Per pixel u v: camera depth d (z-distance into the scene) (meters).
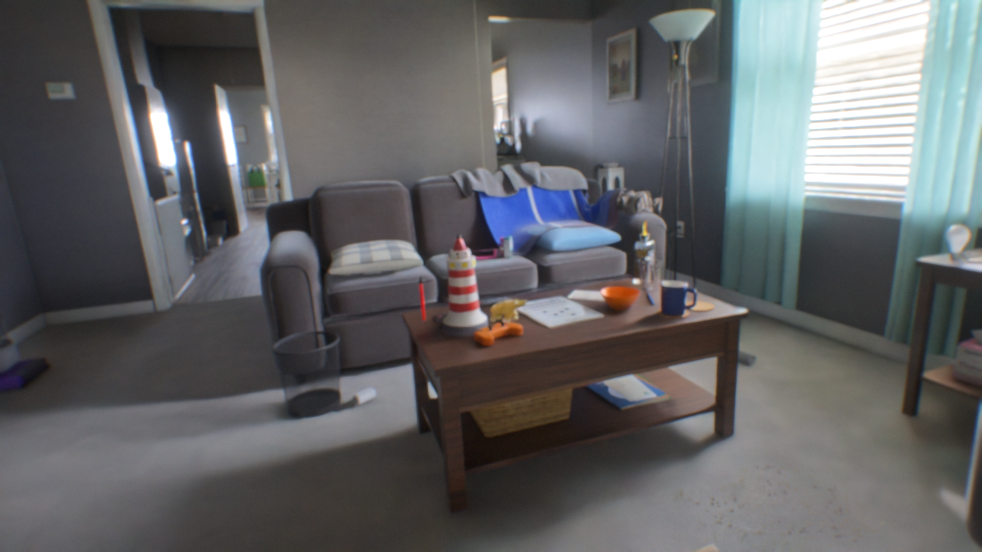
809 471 1.657
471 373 1.490
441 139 4.272
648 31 3.800
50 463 1.924
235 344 3.054
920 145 2.117
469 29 4.172
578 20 4.470
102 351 3.054
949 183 2.069
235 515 1.587
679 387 1.994
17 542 1.528
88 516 1.621
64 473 1.856
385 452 1.875
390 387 2.391
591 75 4.612
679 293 1.707
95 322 3.629
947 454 1.712
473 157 4.393
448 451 1.497
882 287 2.442
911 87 2.252
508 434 1.727
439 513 1.547
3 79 3.288
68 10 3.325
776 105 2.786
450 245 3.042
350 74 3.944
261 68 8.018
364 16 3.897
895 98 2.334
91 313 3.684
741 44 2.881
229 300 4.022
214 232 6.913
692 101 3.463
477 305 1.685
